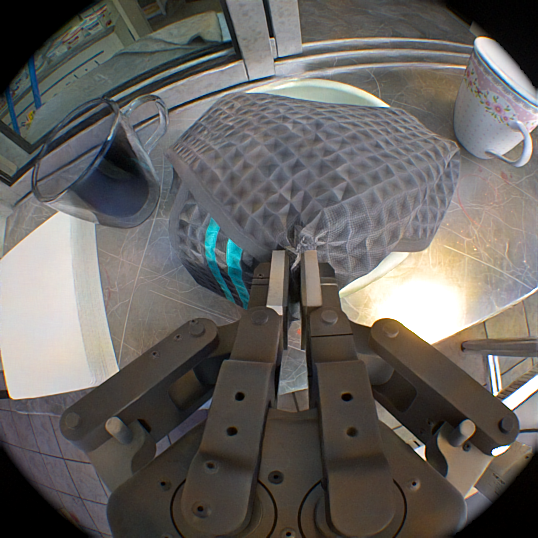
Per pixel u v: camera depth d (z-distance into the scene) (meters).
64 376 0.183
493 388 0.780
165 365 0.074
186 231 0.148
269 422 0.061
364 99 0.175
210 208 0.138
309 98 0.197
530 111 0.116
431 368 0.067
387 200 0.115
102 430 0.057
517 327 1.000
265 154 0.133
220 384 0.063
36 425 1.207
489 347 0.801
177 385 0.090
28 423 1.218
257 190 0.129
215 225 0.139
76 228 0.219
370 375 0.084
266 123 0.144
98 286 0.233
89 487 1.083
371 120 0.144
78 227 0.224
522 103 0.115
